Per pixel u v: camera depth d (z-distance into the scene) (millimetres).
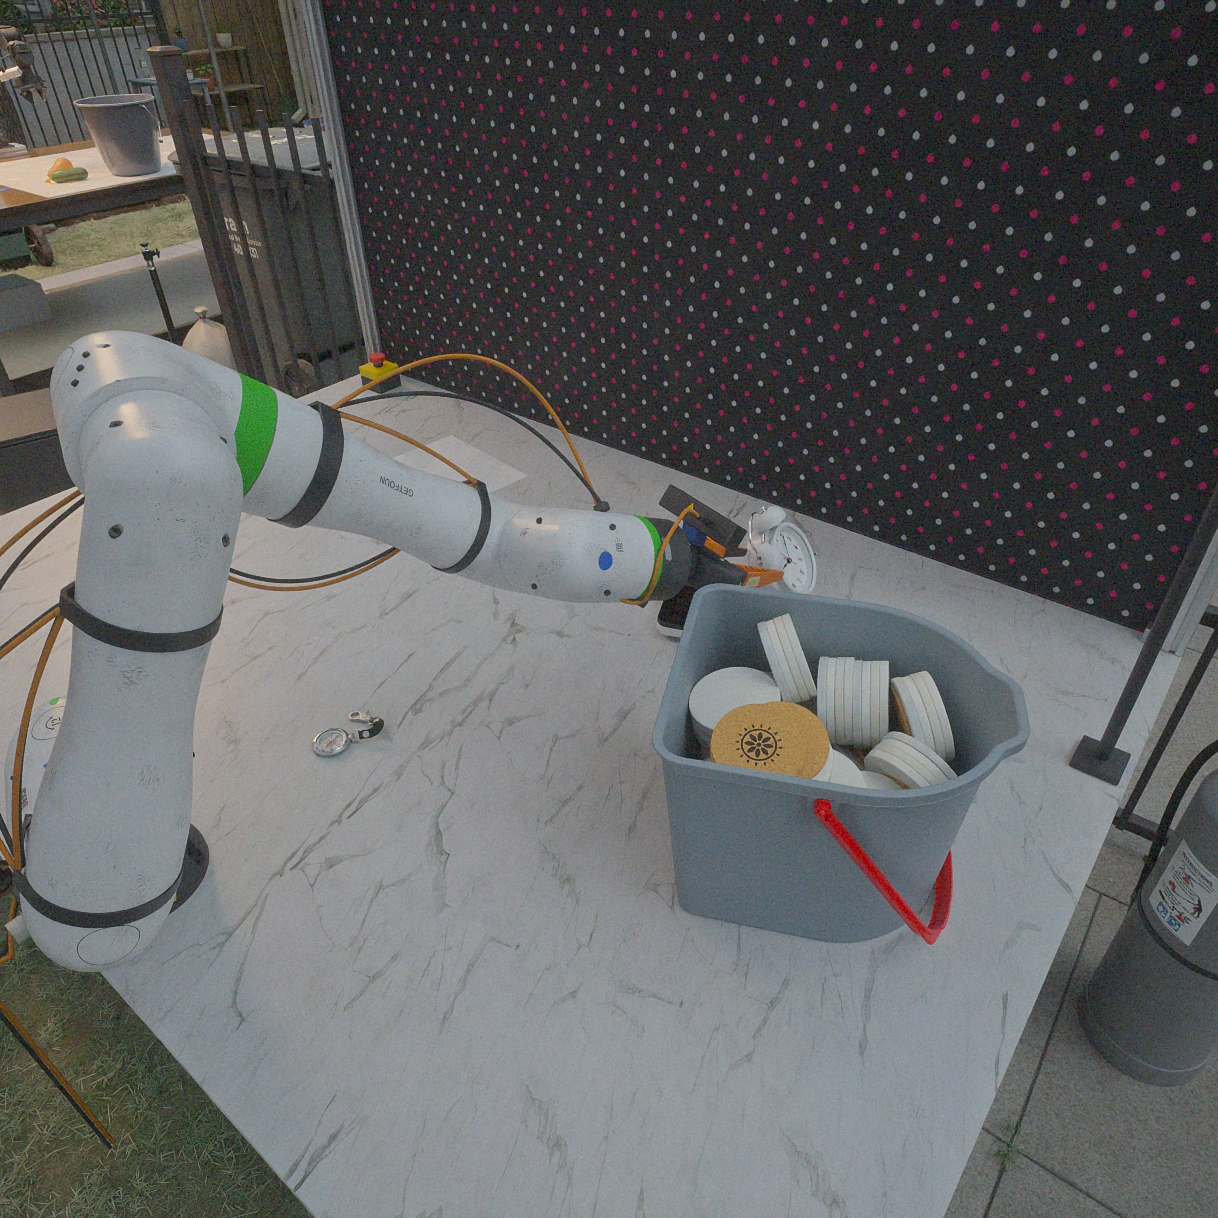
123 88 9020
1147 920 1432
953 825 883
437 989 934
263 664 1360
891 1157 800
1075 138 1136
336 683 1323
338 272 3565
